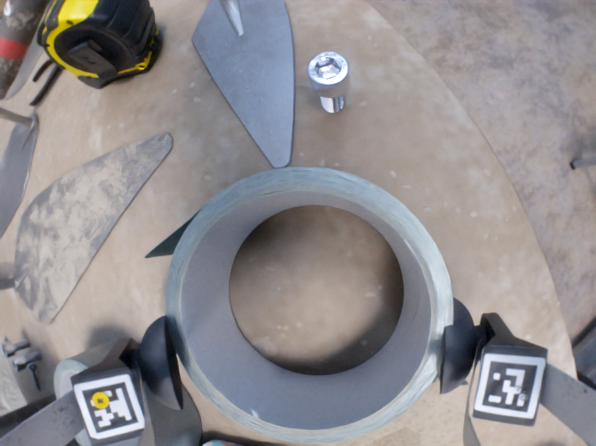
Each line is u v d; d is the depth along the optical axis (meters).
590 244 0.673
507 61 0.757
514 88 0.754
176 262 0.092
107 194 0.154
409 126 0.123
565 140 0.706
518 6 0.731
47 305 0.170
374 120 0.126
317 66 0.099
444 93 0.119
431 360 0.075
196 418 0.134
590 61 0.654
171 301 0.092
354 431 0.078
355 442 0.121
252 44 0.138
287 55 0.134
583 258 0.679
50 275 0.168
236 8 0.138
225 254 0.121
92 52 0.108
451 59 0.806
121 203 0.151
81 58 0.111
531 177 0.743
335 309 0.127
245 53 0.138
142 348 0.079
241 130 0.139
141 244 0.149
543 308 0.105
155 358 0.075
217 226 0.093
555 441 0.093
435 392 0.115
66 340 0.166
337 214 0.128
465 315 0.078
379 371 0.103
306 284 0.130
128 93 0.157
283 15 0.135
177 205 0.144
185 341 0.091
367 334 0.124
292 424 0.085
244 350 0.124
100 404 0.050
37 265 0.174
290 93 0.133
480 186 0.115
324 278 0.128
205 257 0.103
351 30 0.129
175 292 0.092
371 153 0.126
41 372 0.179
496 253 0.113
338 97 0.114
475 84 0.788
